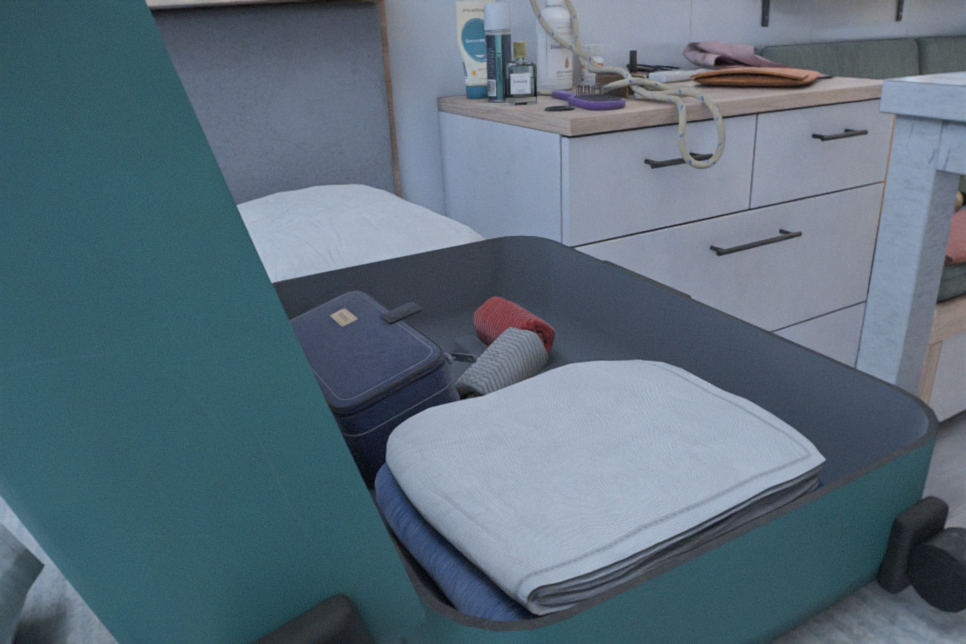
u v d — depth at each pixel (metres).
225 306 0.192
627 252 1.138
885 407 0.476
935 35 2.013
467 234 0.940
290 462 0.216
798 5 1.728
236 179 1.189
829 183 1.318
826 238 1.365
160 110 0.169
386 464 0.533
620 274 0.710
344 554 0.237
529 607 0.371
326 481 0.224
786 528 0.362
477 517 0.420
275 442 0.212
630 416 0.512
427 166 1.408
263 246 0.848
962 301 1.435
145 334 0.184
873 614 0.439
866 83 1.303
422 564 0.451
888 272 0.650
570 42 1.350
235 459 0.207
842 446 0.515
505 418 0.514
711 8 1.607
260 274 0.194
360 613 0.248
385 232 0.904
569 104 1.139
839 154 1.306
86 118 0.162
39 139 0.159
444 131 1.374
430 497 0.444
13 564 0.428
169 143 0.173
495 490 0.442
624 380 0.558
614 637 0.322
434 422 0.518
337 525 0.232
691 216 1.179
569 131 1.009
